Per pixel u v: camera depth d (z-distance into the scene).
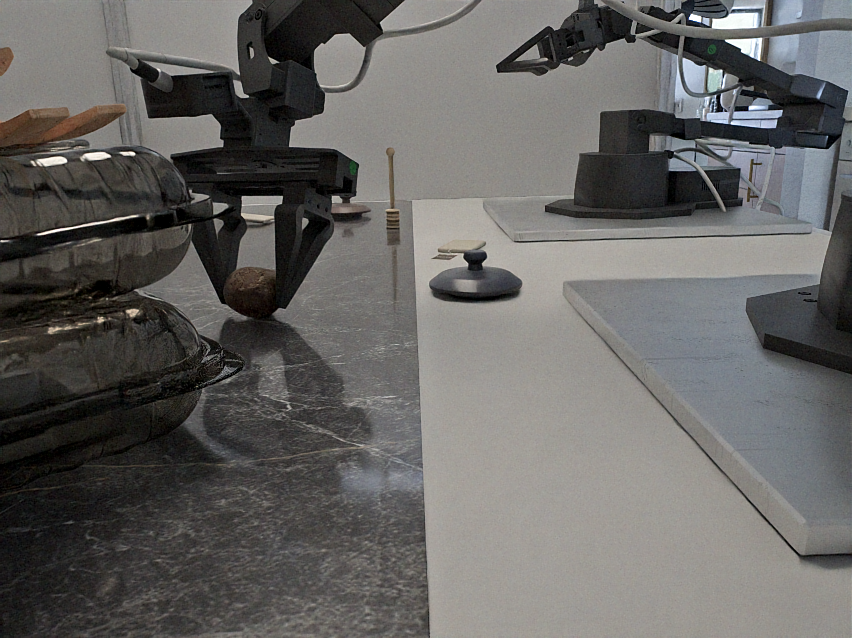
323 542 0.241
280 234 0.506
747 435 0.287
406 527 0.248
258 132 0.508
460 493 0.275
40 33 1.034
